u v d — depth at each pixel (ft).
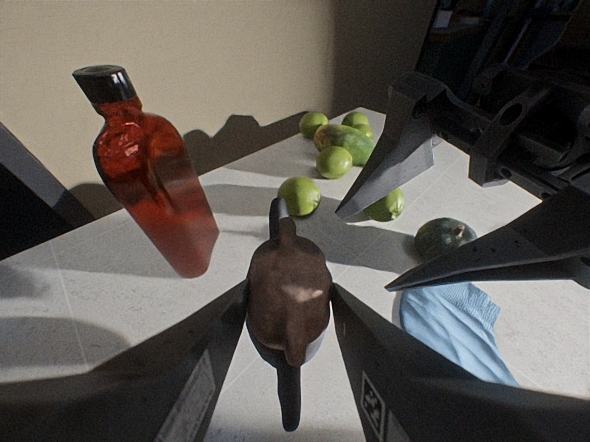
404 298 0.858
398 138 0.421
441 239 0.879
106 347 0.746
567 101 0.274
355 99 3.172
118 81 0.500
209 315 0.221
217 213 1.194
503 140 0.314
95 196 1.547
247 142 2.221
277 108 2.269
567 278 0.331
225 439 0.594
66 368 0.705
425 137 0.447
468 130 0.394
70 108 1.250
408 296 0.863
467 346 0.739
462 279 0.360
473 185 1.374
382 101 3.768
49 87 1.161
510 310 0.837
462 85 5.421
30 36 1.046
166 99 1.548
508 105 0.304
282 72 2.094
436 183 1.388
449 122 0.420
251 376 0.690
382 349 0.191
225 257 0.997
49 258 0.991
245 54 1.770
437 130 0.439
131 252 1.014
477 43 4.974
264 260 0.312
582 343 0.761
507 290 0.893
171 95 1.557
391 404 0.179
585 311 0.837
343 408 0.639
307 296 0.283
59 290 0.886
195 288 0.893
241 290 0.285
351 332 0.254
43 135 1.231
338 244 1.051
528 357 0.731
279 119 2.362
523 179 0.328
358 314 0.241
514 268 0.350
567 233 0.237
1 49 1.011
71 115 1.267
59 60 1.139
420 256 1.005
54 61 1.130
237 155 2.216
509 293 0.884
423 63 4.051
